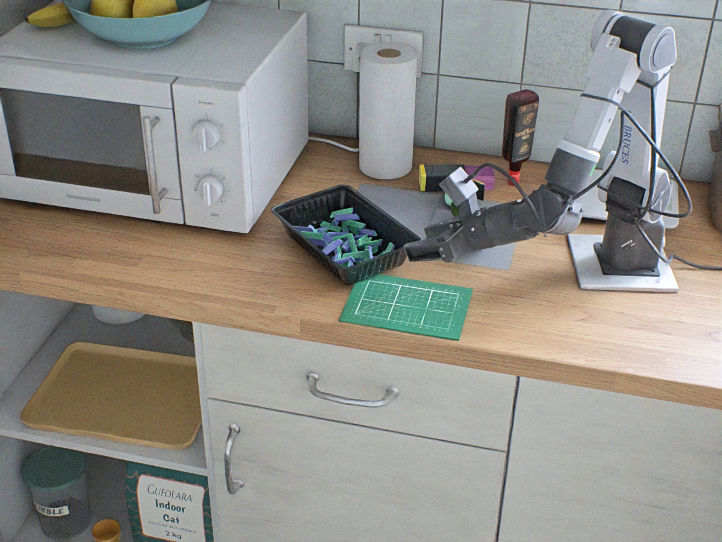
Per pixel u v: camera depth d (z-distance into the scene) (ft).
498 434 5.104
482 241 4.699
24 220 5.652
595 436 4.957
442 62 6.091
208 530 6.425
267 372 5.262
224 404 5.468
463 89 6.154
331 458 5.493
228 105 5.063
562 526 5.346
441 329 4.859
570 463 5.092
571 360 4.692
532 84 6.037
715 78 5.740
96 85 5.190
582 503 5.221
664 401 4.740
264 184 5.621
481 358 4.775
